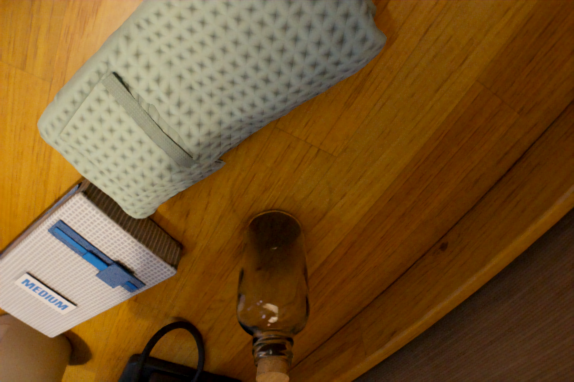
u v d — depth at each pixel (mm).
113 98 137
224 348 324
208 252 245
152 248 212
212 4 117
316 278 263
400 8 152
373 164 203
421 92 177
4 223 229
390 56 166
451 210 225
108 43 129
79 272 220
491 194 211
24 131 186
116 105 138
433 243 243
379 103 181
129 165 155
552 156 178
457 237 225
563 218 181
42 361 282
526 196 186
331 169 205
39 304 244
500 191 205
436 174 208
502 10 151
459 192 216
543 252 185
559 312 163
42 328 265
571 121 173
